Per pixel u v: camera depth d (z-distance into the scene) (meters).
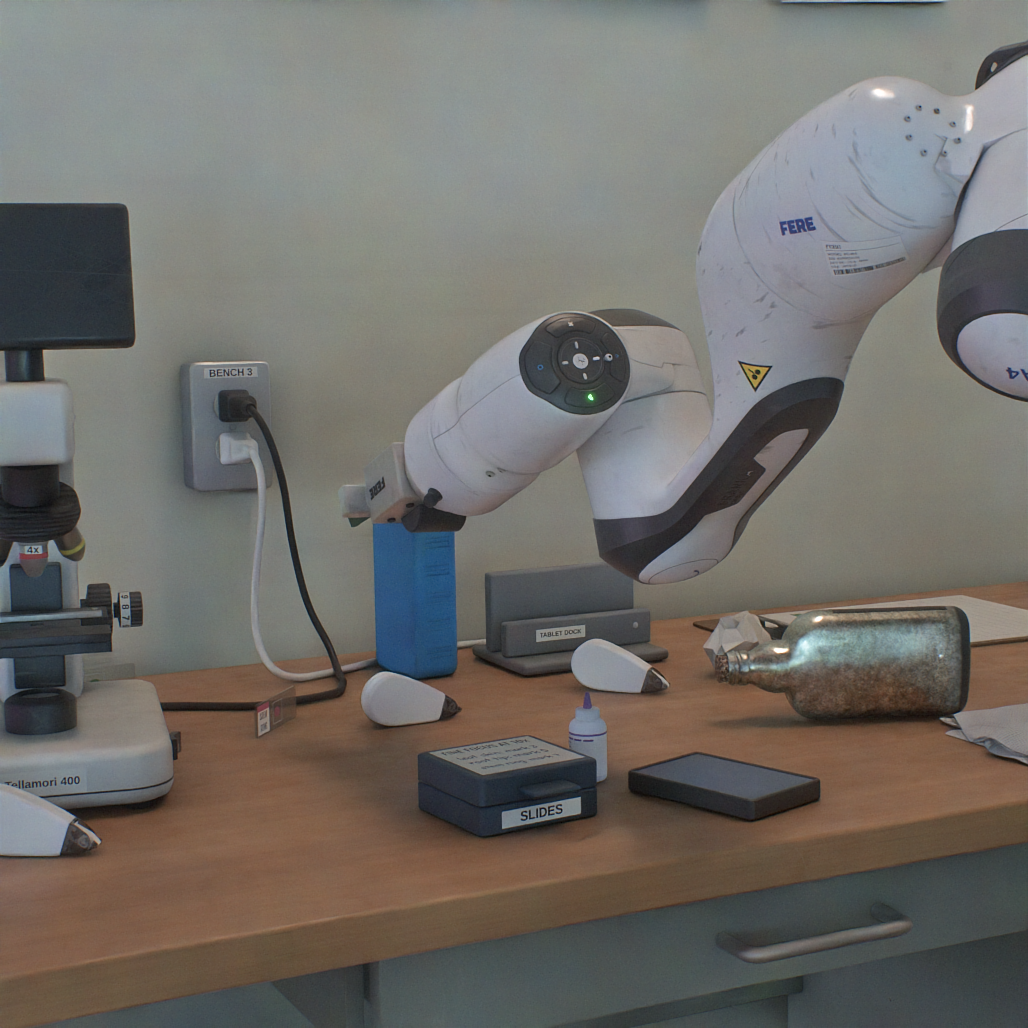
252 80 1.740
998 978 1.705
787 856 1.174
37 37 1.653
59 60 1.663
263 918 1.044
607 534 1.243
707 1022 2.066
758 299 1.046
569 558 1.935
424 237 1.829
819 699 1.465
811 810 1.236
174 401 1.737
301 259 1.777
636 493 1.226
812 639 1.457
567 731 1.462
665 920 1.175
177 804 1.276
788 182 0.992
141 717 1.333
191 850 1.172
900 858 1.213
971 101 0.981
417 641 1.649
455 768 1.209
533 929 1.099
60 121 1.668
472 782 1.188
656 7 1.916
